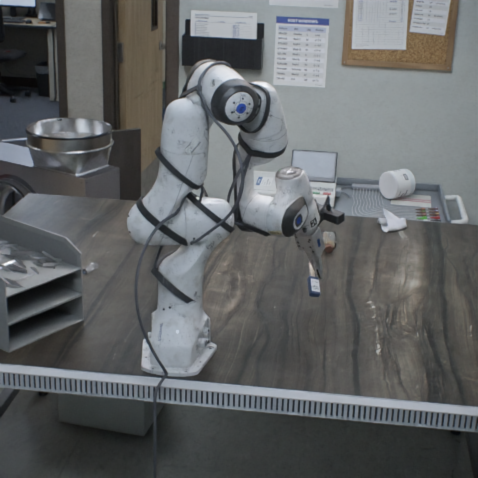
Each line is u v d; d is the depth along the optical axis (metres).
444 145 3.752
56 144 4.073
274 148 2.096
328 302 2.547
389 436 3.449
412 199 3.625
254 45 3.645
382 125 3.758
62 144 4.071
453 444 3.412
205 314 2.228
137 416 3.365
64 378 2.110
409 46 3.625
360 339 2.334
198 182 2.053
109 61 5.204
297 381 2.116
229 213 2.037
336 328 2.391
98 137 4.130
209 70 2.004
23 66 9.563
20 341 2.251
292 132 3.818
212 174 3.929
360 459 3.298
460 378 2.156
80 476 3.144
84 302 2.492
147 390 2.091
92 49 5.206
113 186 4.308
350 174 3.847
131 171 5.126
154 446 2.095
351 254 2.909
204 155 2.035
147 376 2.114
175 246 2.924
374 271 2.778
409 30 3.604
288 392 2.072
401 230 3.144
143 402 3.338
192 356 2.144
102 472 3.170
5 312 2.164
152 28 5.875
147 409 3.384
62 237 2.346
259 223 2.250
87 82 5.277
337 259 2.863
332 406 2.048
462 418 2.015
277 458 3.287
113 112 5.353
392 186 3.578
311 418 3.553
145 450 3.306
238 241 2.987
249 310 2.479
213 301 2.527
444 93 3.679
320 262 2.466
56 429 3.418
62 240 2.350
